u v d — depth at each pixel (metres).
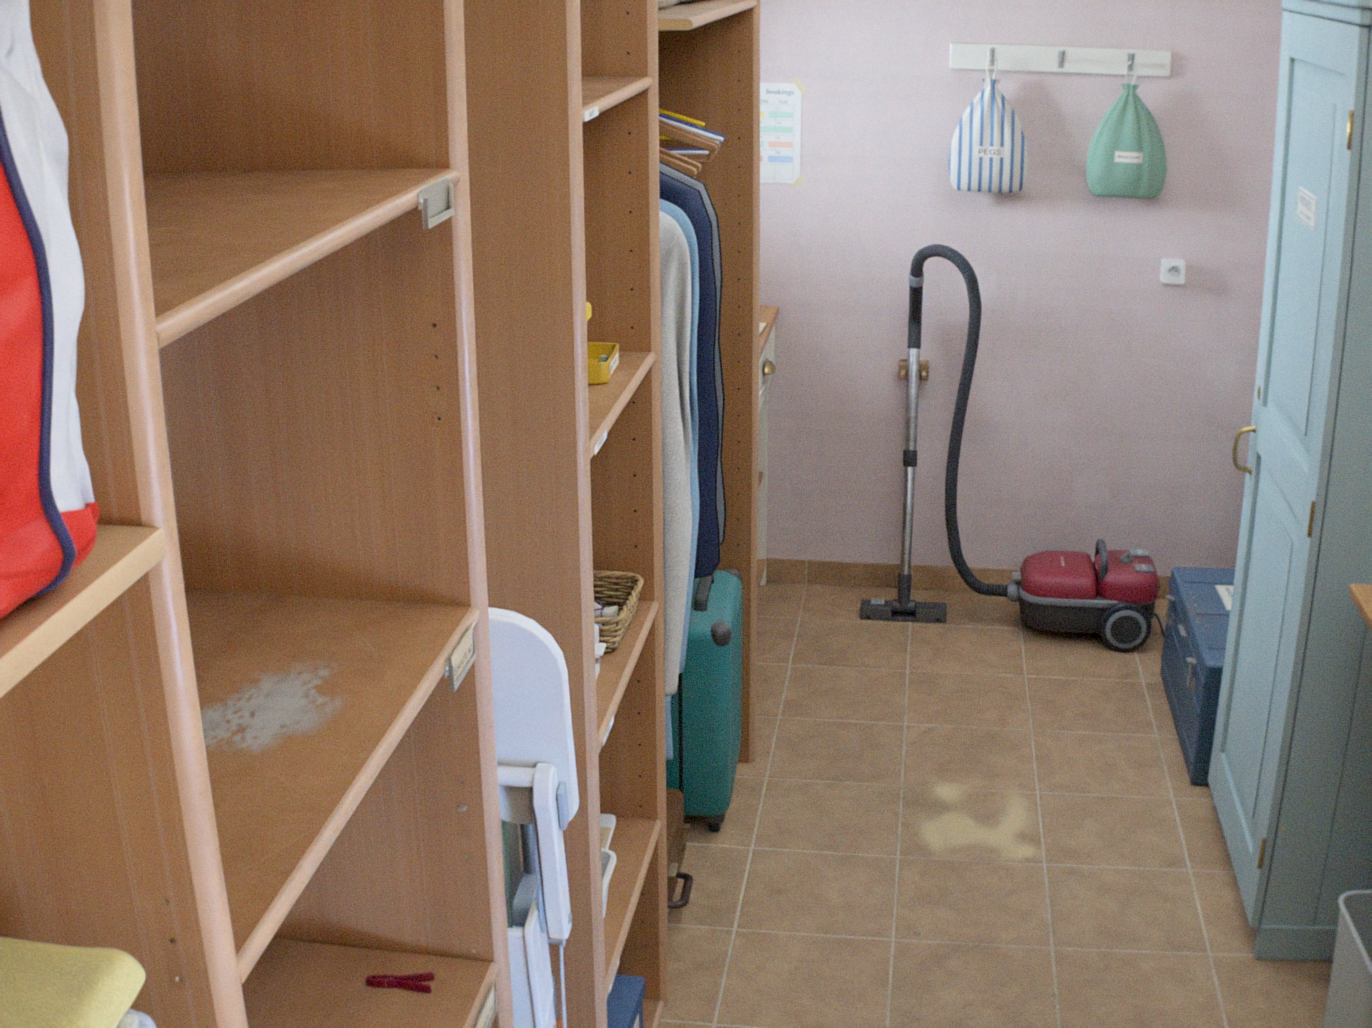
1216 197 4.598
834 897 3.490
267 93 1.536
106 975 0.945
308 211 1.306
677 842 3.518
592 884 2.354
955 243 4.767
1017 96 4.596
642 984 2.978
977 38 4.558
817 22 4.614
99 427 0.924
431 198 1.445
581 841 2.331
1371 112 2.636
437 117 1.519
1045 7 4.498
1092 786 3.923
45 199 0.734
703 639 3.567
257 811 1.284
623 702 2.912
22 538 0.784
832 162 4.744
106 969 0.949
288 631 1.623
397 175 1.495
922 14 4.560
